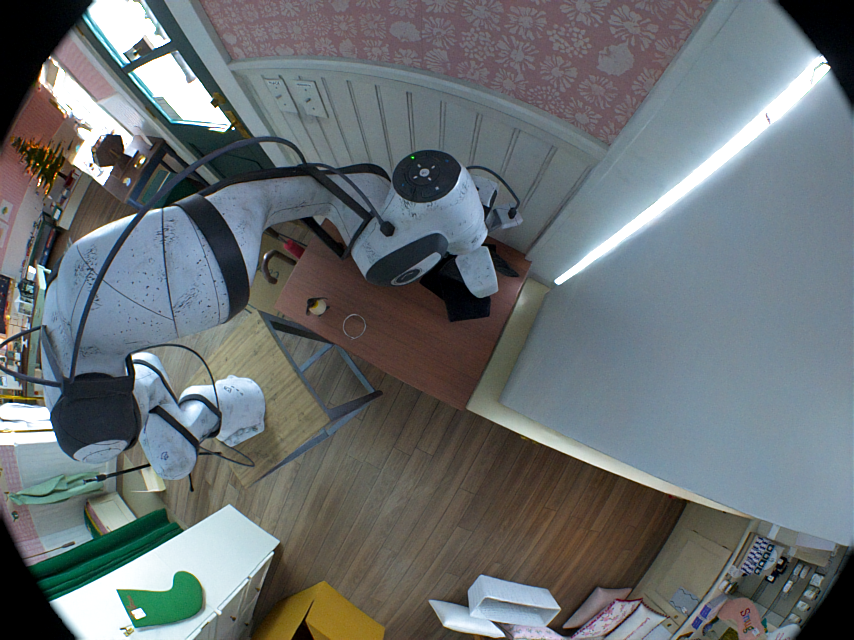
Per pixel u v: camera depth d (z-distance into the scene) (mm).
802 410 65
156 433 318
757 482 81
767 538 577
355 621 1191
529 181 488
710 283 199
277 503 1432
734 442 116
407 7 221
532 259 737
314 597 1164
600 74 220
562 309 643
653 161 278
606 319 409
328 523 1425
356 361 1559
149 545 857
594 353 403
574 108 293
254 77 420
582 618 1195
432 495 1465
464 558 1406
